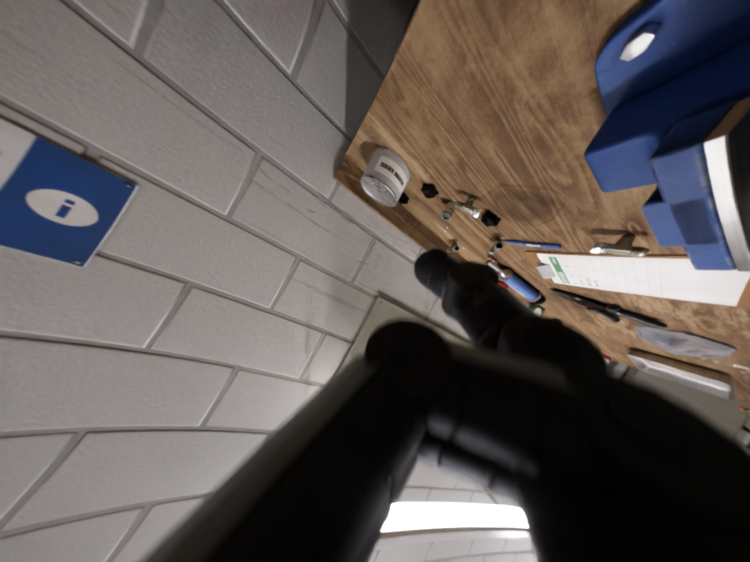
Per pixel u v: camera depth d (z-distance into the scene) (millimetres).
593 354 51
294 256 695
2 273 509
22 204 497
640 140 253
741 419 1679
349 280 791
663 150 181
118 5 502
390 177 552
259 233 645
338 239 742
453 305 83
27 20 476
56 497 619
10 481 587
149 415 641
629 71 263
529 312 64
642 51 245
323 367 823
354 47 656
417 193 669
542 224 533
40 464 594
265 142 609
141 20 513
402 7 690
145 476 674
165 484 698
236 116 579
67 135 502
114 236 542
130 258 557
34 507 611
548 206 475
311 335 774
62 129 499
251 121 591
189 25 534
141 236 556
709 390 1091
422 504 891
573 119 324
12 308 522
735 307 556
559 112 323
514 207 522
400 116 446
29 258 514
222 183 590
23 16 474
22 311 527
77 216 518
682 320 683
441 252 94
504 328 58
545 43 277
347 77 661
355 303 820
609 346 1205
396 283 878
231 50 560
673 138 181
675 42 242
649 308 688
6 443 568
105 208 527
